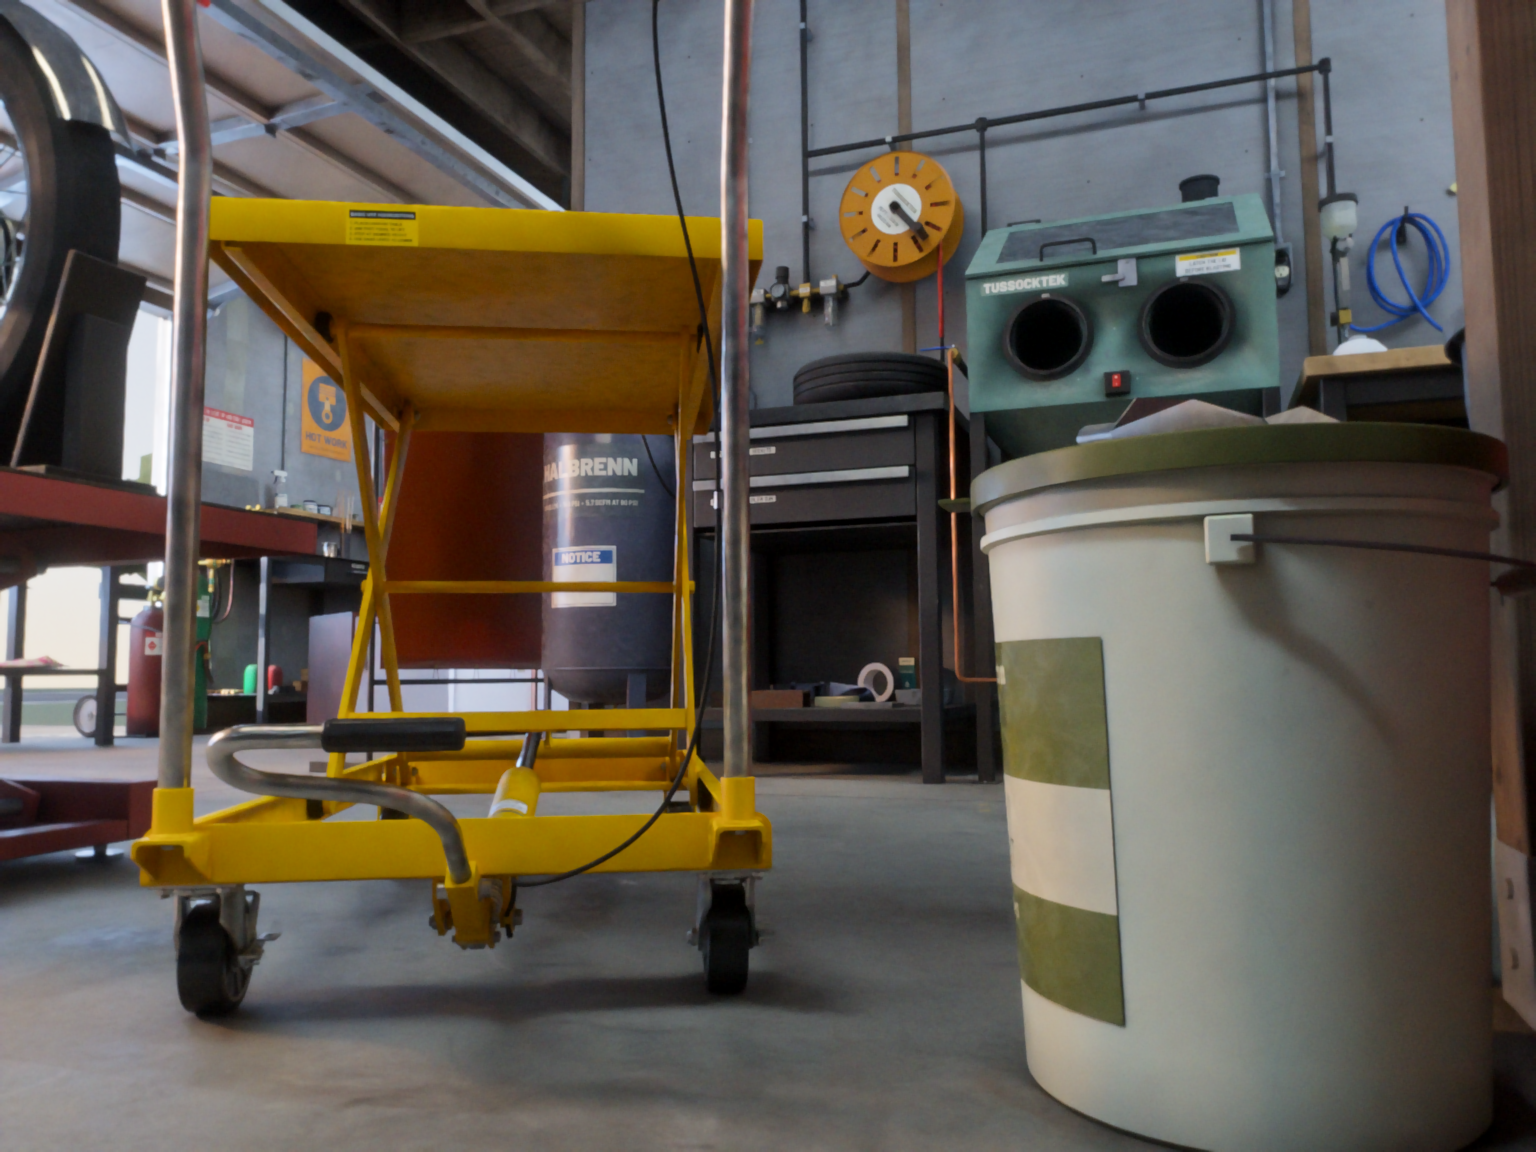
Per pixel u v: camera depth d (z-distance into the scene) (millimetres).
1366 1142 574
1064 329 2730
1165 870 604
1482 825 618
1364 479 587
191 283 819
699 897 894
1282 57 3041
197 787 2677
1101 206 3173
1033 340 2762
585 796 2401
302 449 6689
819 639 3355
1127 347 2571
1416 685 589
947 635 3226
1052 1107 661
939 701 2616
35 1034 814
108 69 3860
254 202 913
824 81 3488
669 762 1543
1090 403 2591
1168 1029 602
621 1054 760
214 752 656
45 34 1398
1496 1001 864
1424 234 2860
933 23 3383
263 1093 694
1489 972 625
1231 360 2494
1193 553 600
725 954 881
